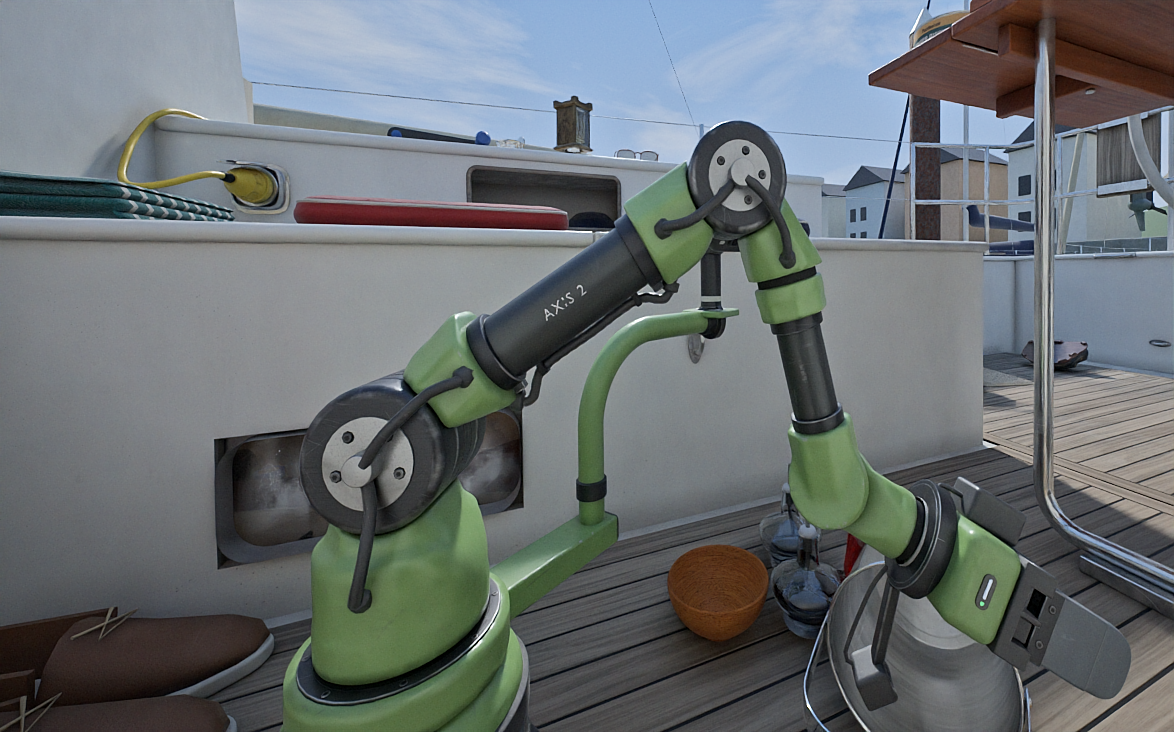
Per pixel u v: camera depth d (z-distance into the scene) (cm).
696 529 73.2
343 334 58.6
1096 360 201.6
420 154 115.0
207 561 53.6
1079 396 147.1
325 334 57.8
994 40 72.6
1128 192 224.9
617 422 73.1
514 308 28.1
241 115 125.8
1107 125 229.8
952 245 102.8
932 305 101.7
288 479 118.9
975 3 68.1
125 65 88.6
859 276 93.1
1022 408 135.0
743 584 56.3
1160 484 86.8
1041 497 67.7
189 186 97.8
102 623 43.7
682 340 77.5
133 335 50.9
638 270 28.8
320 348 57.6
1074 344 184.5
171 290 52.0
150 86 94.6
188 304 52.6
